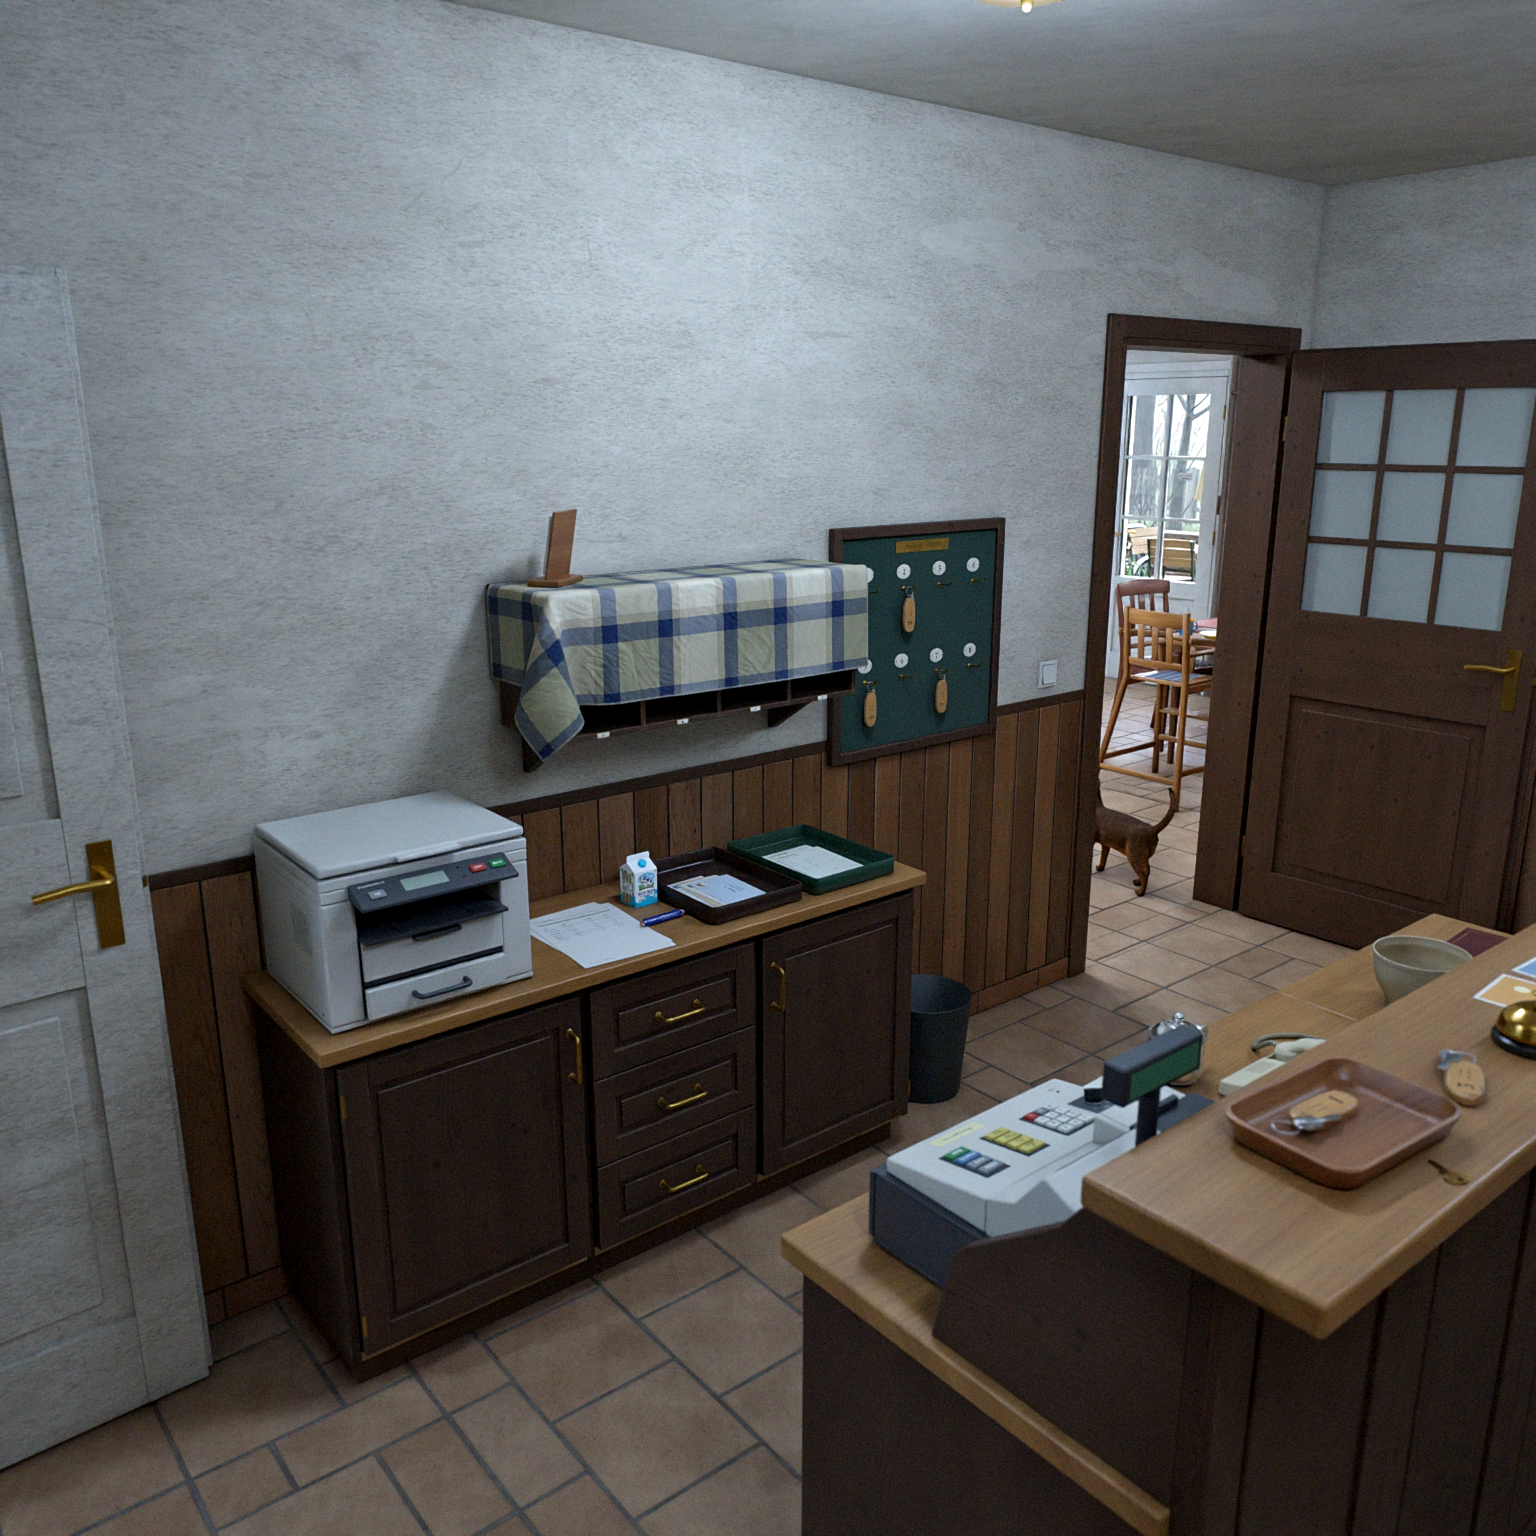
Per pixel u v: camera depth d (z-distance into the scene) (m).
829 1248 1.657
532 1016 2.486
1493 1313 1.650
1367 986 2.423
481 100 2.488
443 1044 2.375
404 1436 2.356
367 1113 2.306
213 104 2.202
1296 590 4.443
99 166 2.117
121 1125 2.287
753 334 2.993
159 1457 2.307
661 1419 2.392
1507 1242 1.627
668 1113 2.766
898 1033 3.175
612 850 3.032
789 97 2.924
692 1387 2.471
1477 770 4.103
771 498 3.123
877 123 3.094
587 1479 2.256
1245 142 3.637
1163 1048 1.358
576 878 2.985
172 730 2.367
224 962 2.509
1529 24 2.565
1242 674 4.670
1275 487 4.466
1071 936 4.250
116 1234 2.332
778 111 2.913
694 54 2.753
